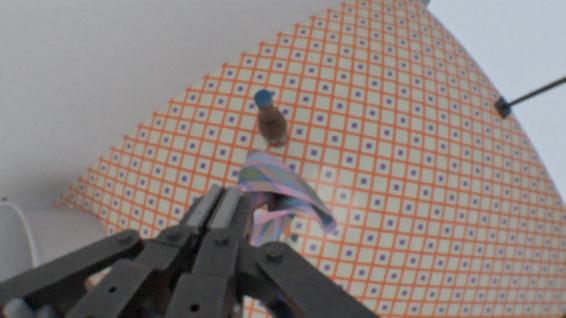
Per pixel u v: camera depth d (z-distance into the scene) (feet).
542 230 1.355
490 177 1.522
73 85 1.070
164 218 1.687
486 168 1.542
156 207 1.710
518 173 1.494
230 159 1.739
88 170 1.839
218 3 1.287
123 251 0.190
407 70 1.775
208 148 1.771
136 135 1.856
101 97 1.318
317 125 1.738
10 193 1.270
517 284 1.292
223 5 1.326
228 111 1.819
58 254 1.094
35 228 1.006
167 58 1.454
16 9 0.555
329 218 0.945
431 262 1.447
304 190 0.812
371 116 1.719
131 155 1.822
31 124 1.023
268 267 0.183
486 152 1.568
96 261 0.167
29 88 0.855
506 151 1.547
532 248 1.337
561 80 0.985
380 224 1.553
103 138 1.678
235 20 1.520
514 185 1.478
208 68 1.848
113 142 1.823
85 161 1.733
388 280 1.457
